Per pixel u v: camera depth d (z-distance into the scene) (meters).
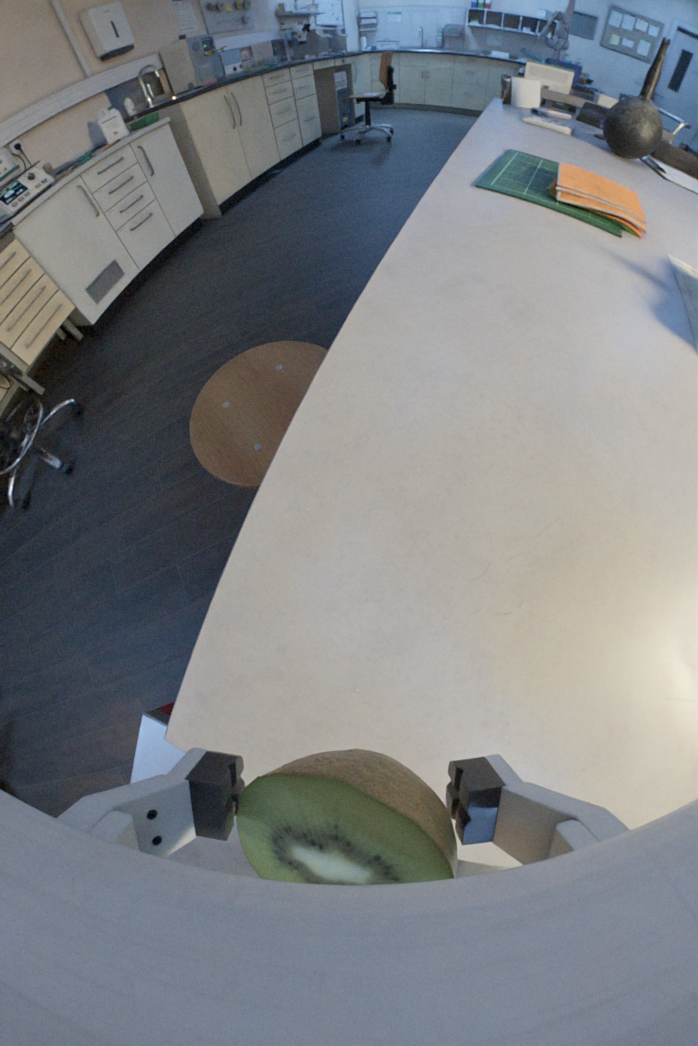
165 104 0.977
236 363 0.598
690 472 0.181
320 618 0.173
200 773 0.060
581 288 0.244
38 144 0.750
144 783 0.051
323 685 0.162
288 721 0.156
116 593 1.001
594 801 0.126
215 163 1.467
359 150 2.155
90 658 0.931
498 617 0.166
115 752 0.824
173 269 1.612
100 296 1.337
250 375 0.586
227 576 0.183
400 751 0.148
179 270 1.597
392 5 1.616
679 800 0.115
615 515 0.177
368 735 0.152
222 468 0.525
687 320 0.231
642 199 0.338
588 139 0.477
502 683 0.155
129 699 0.884
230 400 0.571
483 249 0.266
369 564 0.180
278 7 1.130
